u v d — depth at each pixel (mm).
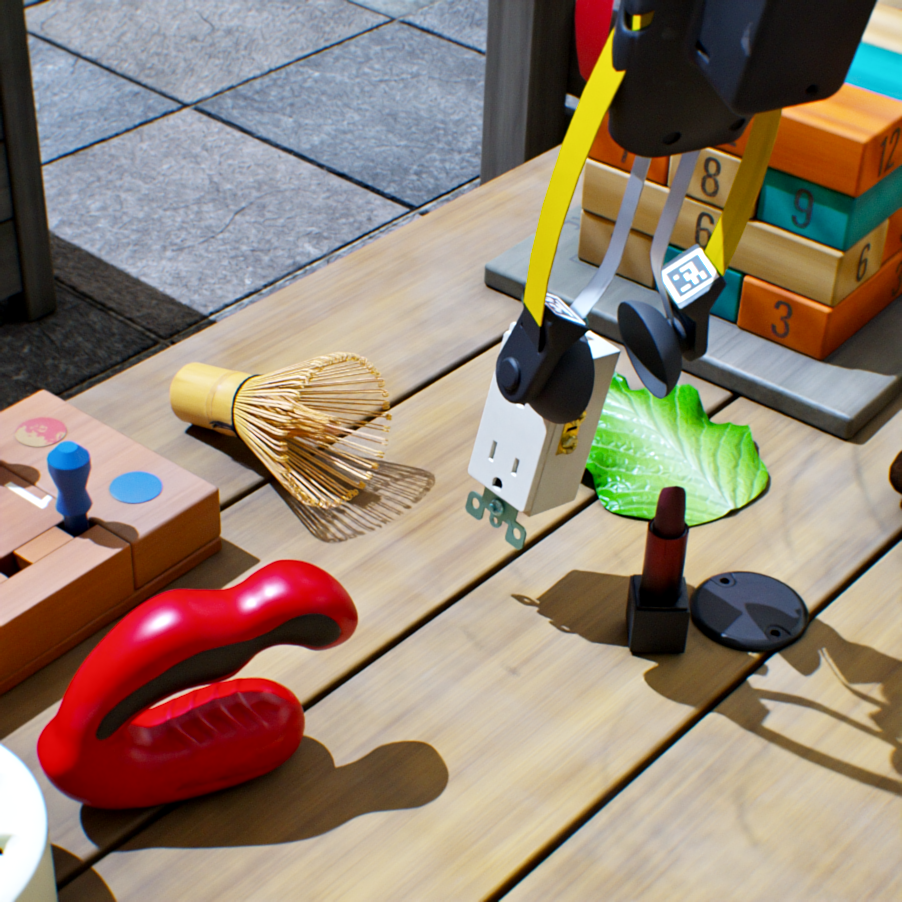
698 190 911
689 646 761
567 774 700
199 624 637
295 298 968
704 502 833
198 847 665
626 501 832
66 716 646
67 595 729
